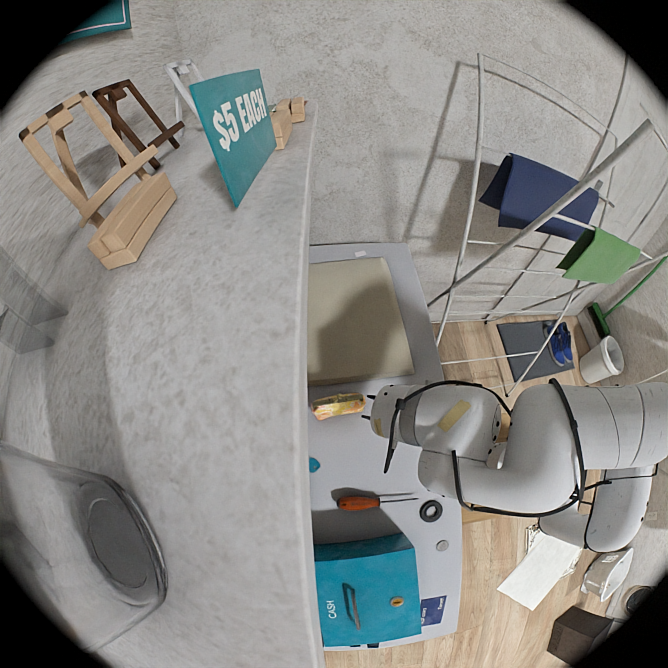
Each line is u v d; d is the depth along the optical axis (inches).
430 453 8.35
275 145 5.44
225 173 3.34
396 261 24.17
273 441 2.60
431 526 13.18
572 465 4.52
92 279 4.24
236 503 2.25
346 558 10.30
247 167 4.09
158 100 8.50
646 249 22.21
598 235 9.73
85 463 2.24
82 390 2.85
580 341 49.57
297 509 2.25
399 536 12.53
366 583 9.30
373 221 29.57
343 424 17.11
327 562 10.11
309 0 5.44
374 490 14.80
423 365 18.96
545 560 24.46
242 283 3.69
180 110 8.88
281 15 6.69
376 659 17.74
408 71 12.26
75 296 4.04
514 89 10.97
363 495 14.67
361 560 10.12
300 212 4.51
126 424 2.63
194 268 3.95
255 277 3.74
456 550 11.96
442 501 14.01
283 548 2.01
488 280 40.82
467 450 7.53
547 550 25.76
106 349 3.23
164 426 2.65
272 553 1.97
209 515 2.15
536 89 9.76
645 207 14.65
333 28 8.48
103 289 3.98
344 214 28.44
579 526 4.90
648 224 17.20
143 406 2.77
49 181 3.54
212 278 3.79
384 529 13.39
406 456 15.81
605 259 11.56
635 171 10.61
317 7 6.25
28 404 2.56
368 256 24.57
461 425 7.99
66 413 2.61
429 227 30.31
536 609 16.81
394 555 10.15
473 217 28.08
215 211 4.81
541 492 4.73
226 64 10.34
